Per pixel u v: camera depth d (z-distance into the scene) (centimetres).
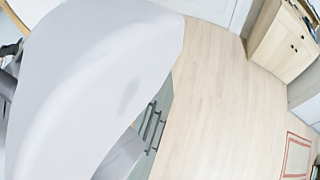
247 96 111.4
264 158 89.2
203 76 125.2
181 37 5.2
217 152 103.4
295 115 87.1
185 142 111.2
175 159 108.4
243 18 107.5
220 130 108.4
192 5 132.4
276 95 103.1
